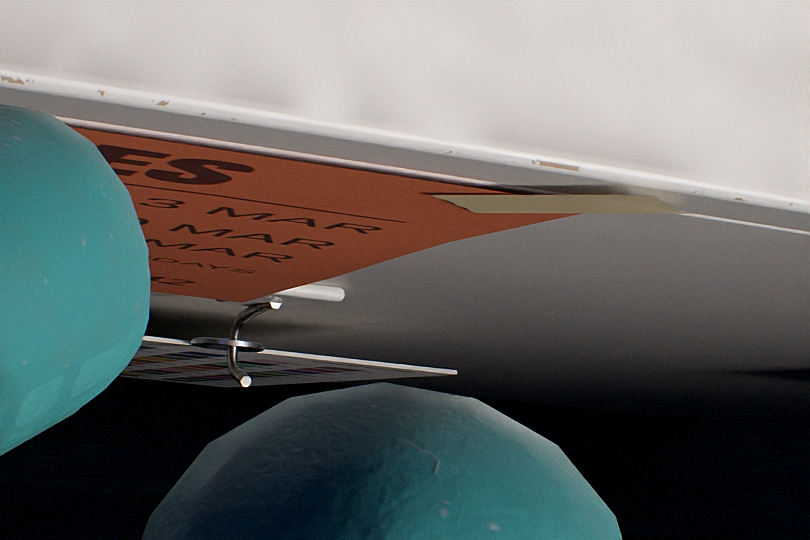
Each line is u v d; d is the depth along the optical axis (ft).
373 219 1.185
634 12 1.018
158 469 4.114
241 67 0.926
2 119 0.382
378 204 1.129
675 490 4.631
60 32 0.890
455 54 0.973
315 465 0.232
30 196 0.367
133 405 4.101
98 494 4.057
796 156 1.054
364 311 1.834
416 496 0.228
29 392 0.364
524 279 1.475
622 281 1.439
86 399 0.392
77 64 0.893
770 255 1.237
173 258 1.433
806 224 1.099
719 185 1.032
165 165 1.049
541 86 0.992
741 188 1.038
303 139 0.960
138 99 0.905
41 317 0.361
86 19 0.896
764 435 4.746
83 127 0.973
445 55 0.971
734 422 4.712
